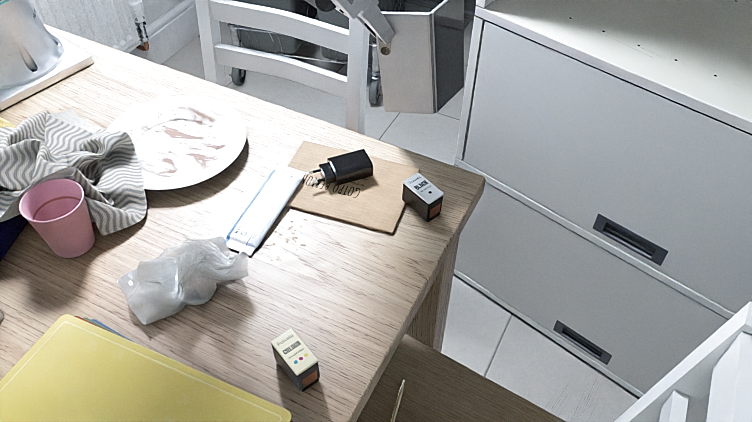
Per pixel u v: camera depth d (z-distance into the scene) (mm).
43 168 800
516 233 1452
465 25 2547
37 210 788
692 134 1029
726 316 1186
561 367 1544
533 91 1194
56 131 935
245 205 869
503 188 1396
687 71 1039
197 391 661
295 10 2102
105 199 822
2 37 976
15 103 1011
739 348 635
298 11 2147
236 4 1324
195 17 2442
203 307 759
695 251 1152
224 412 646
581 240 1326
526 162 1308
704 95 997
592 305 1416
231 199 876
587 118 1147
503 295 1620
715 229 1099
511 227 1452
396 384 1015
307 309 757
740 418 586
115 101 1017
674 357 1336
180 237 830
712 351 686
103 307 759
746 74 1033
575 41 1096
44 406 651
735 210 1054
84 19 1915
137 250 816
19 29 988
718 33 1111
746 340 639
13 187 819
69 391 662
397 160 929
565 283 1435
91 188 800
